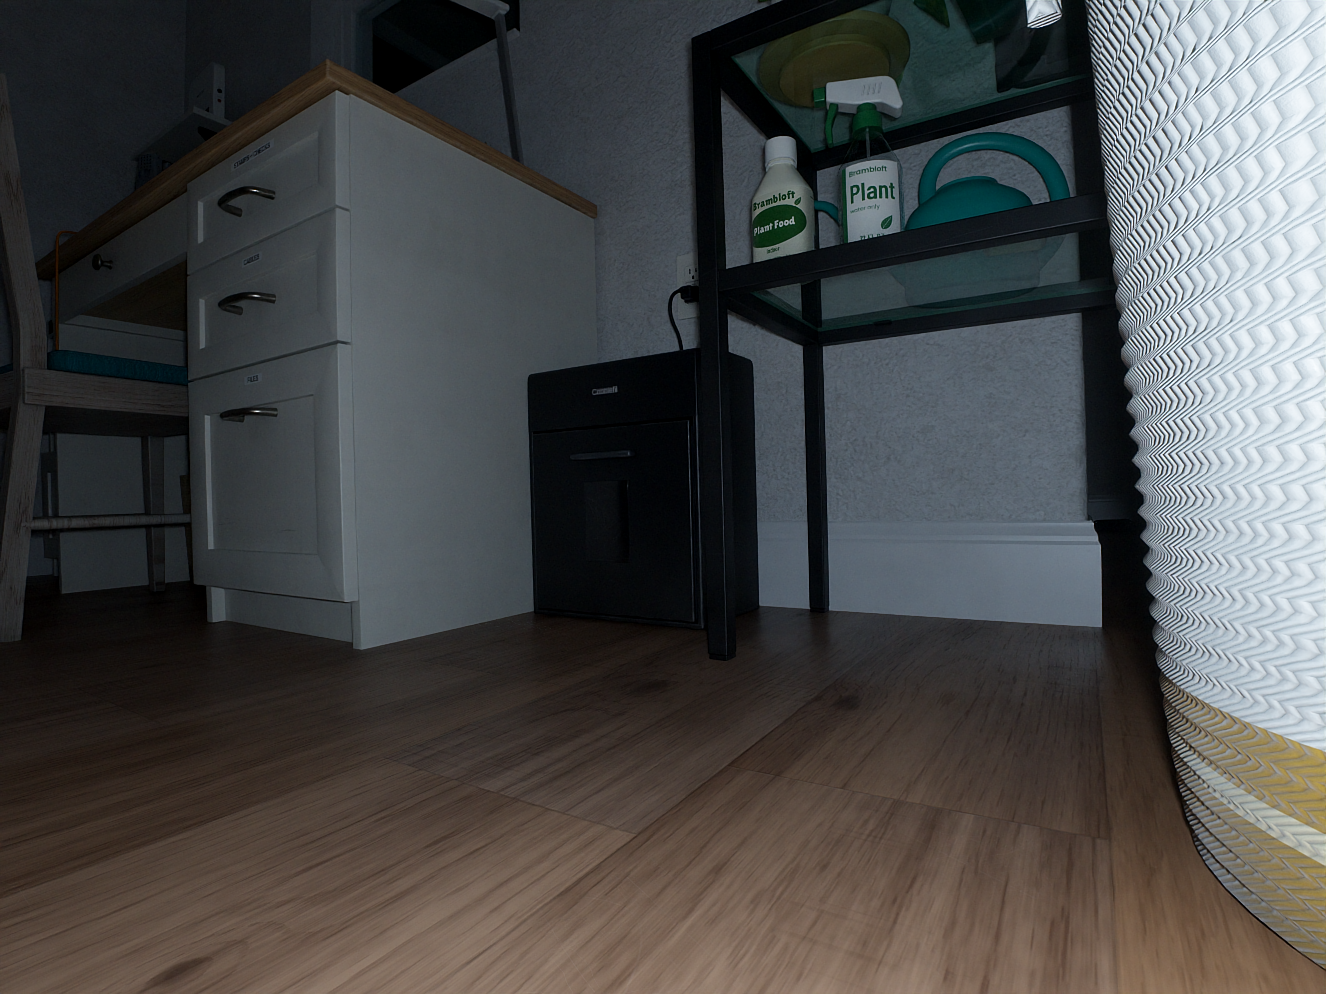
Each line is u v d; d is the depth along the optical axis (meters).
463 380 1.020
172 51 2.233
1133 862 0.325
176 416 1.164
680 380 0.934
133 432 1.384
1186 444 0.261
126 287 1.267
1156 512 0.295
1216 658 0.267
